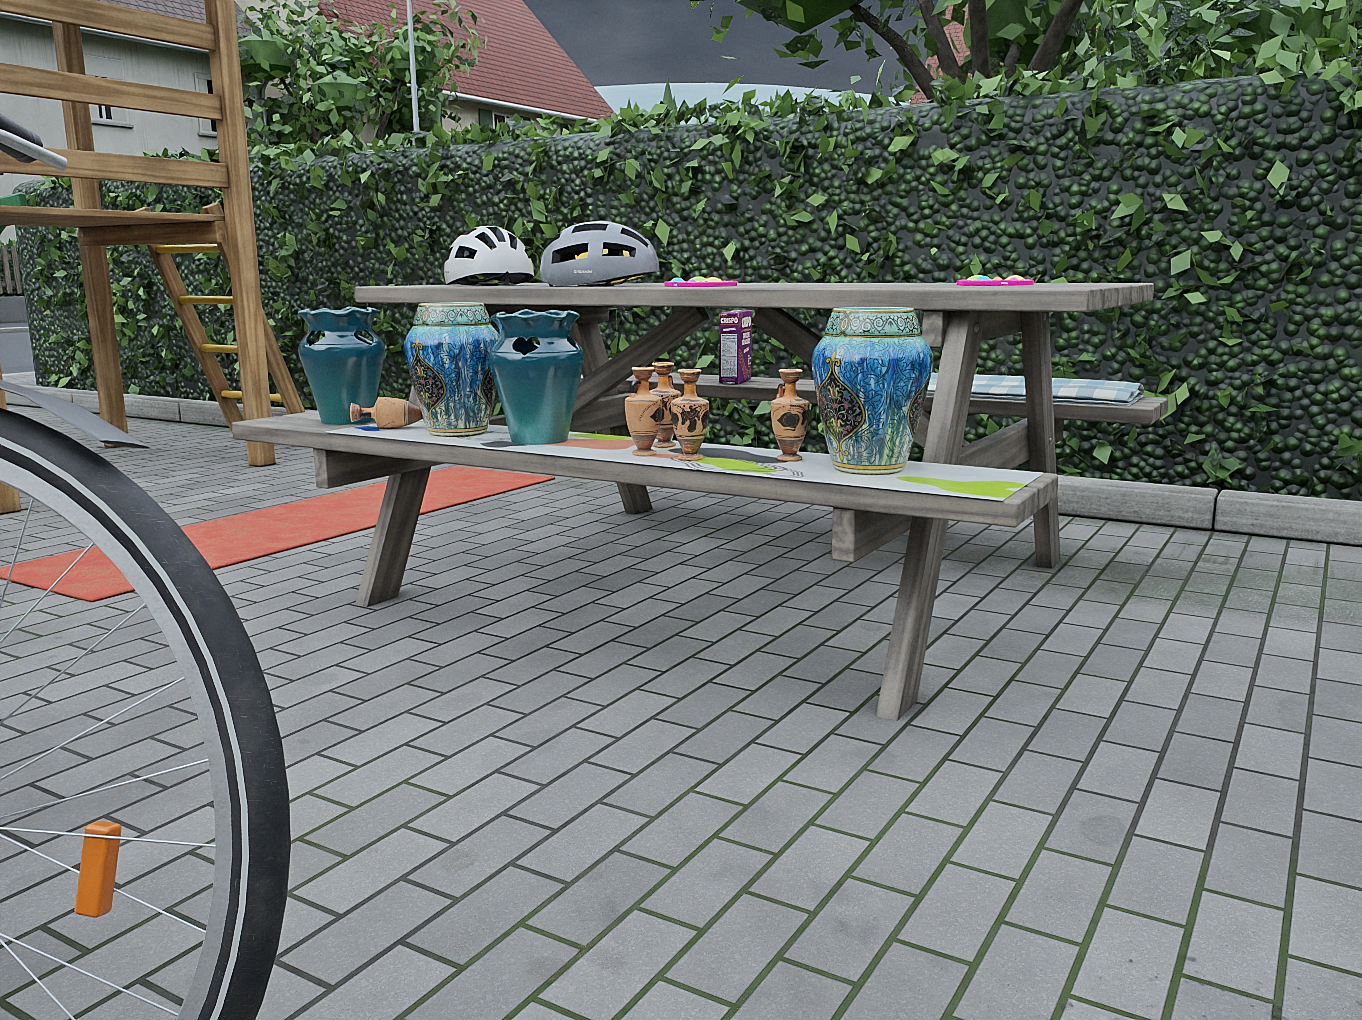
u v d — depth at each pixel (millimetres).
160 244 4768
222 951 801
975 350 2072
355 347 2386
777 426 1915
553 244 2497
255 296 4320
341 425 2432
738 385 3215
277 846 807
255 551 3054
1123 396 2691
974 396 2868
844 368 1732
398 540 2631
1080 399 2749
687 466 1887
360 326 2413
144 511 831
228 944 798
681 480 1885
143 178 3906
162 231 4403
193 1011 809
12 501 3604
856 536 1754
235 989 797
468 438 2221
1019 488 1679
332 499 3746
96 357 4874
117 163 3819
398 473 2556
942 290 1986
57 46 4599
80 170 3712
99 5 3710
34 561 2963
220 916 809
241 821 799
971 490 1667
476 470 4274
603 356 3277
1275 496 3201
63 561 2961
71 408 862
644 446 1994
